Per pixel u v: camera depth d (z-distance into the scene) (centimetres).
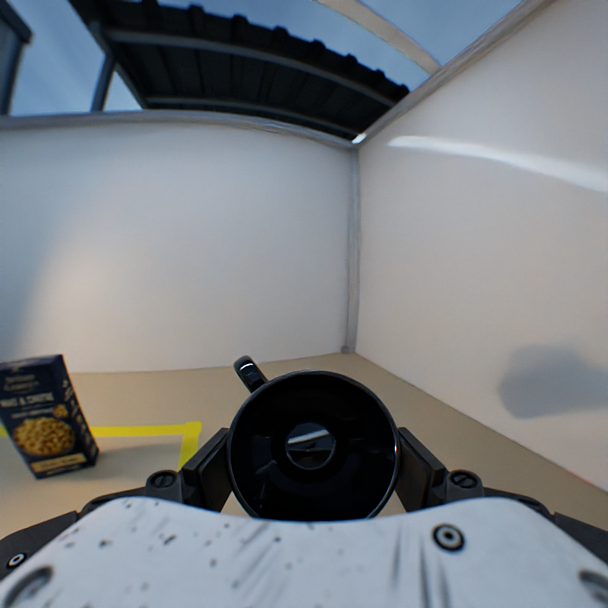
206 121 49.3
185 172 51.7
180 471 5.6
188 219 55.4
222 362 66.9
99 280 46.1
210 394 49.2
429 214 46.6
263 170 61.6
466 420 35.9
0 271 28.9
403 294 58.8
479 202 33.1
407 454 6.7
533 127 18.6
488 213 31.7
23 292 33.7
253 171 60.4
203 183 54.9
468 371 38.6
